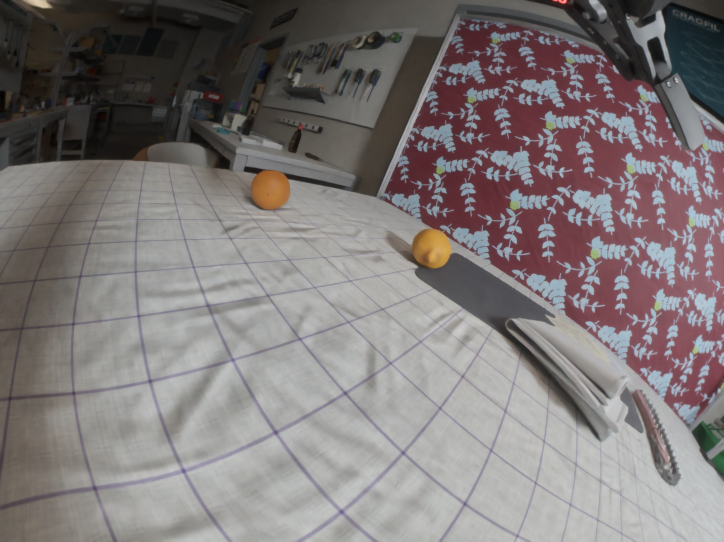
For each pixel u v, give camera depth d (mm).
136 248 175
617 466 102
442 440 137
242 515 59
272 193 367
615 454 122
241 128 1514
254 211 373
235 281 207
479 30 658
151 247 188
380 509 84
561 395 223
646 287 411
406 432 137
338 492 88
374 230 545
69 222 137
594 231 535
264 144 1135
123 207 216
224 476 74
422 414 155
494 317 361
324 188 778
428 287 373
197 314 154
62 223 128
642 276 423
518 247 704
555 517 69
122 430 60
